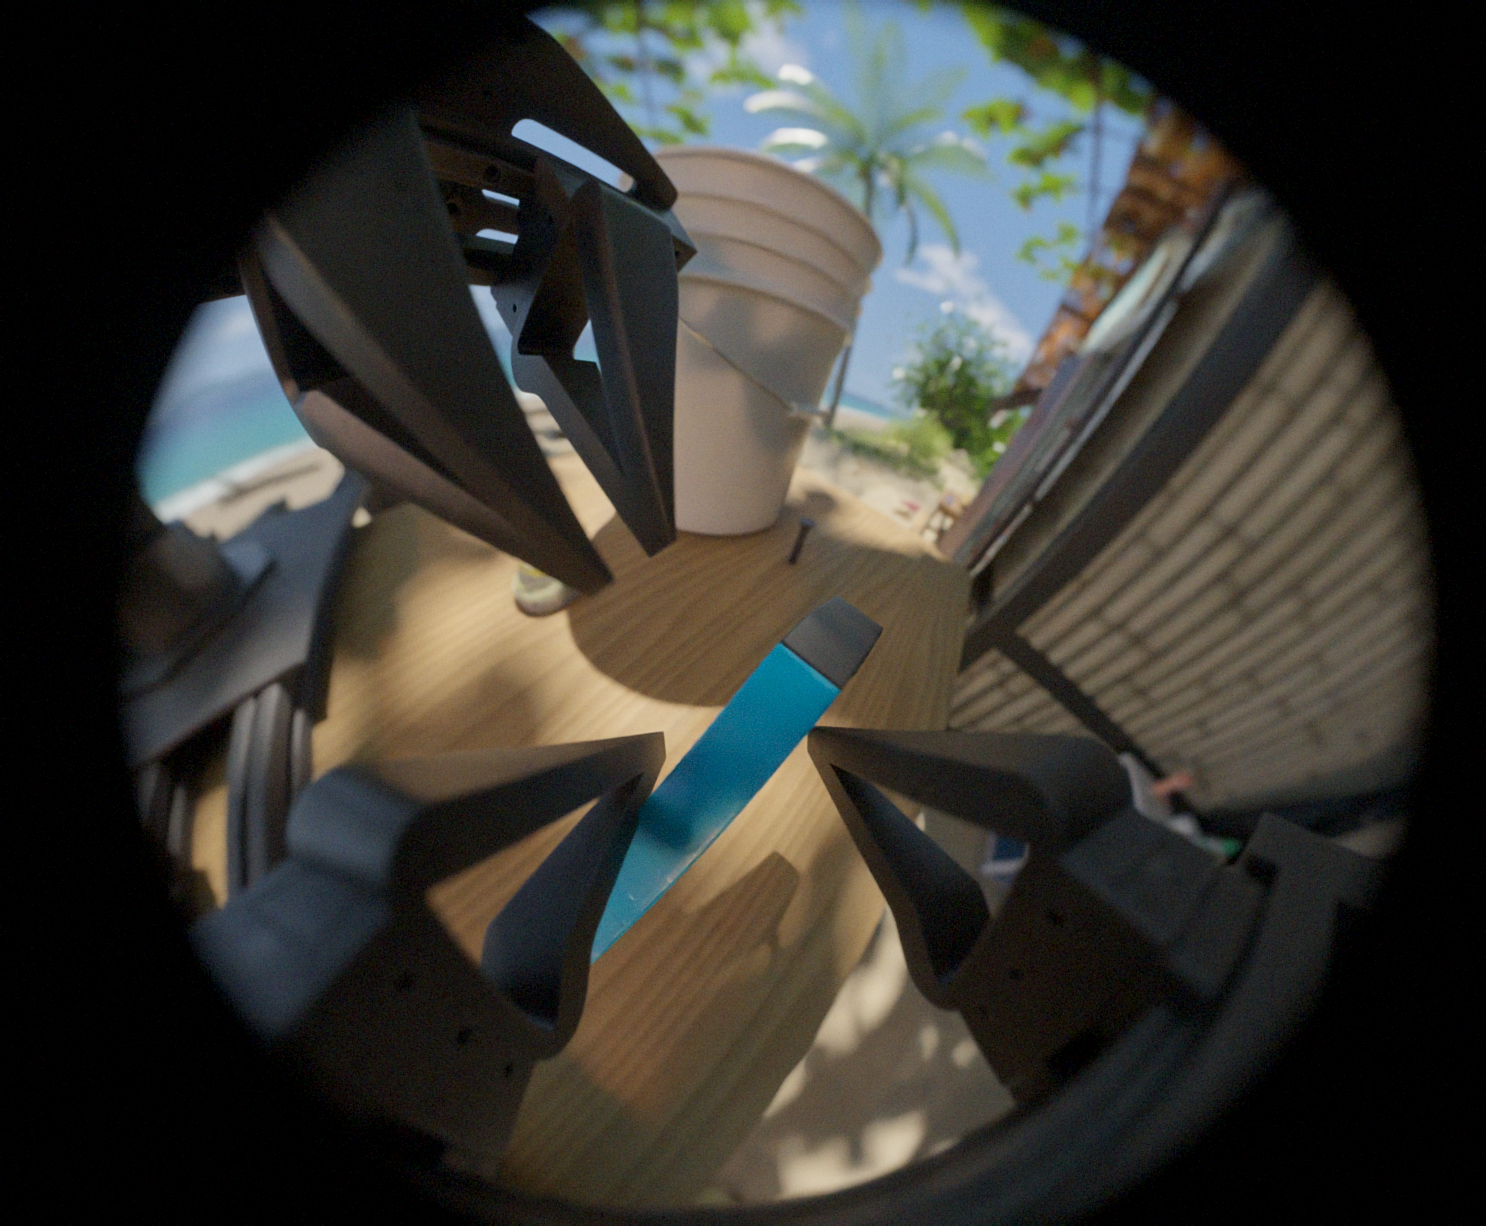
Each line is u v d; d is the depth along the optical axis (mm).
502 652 190
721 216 112
